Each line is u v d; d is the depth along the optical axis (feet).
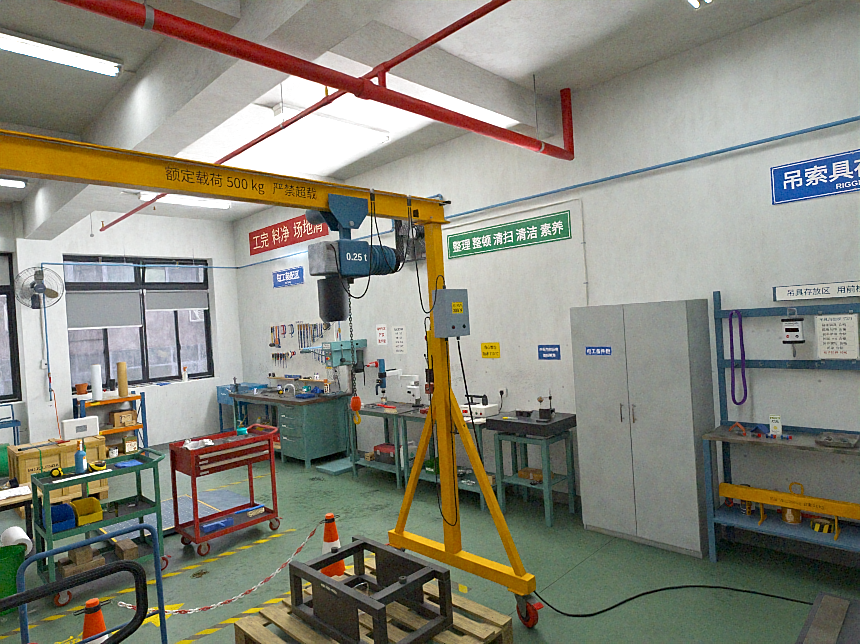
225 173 8.157
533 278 16.689
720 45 12.719
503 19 11.328
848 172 11.147
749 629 9.516
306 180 9.054
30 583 13.156
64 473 13.125
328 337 24.467
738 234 12.649
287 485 19.951
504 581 10.294
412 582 9.081
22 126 15.197
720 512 12.340
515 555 10.218
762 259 12.330
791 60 11.757
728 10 11.537
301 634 9.438
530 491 17.141
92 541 7.862
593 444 13.902
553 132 15.814
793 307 11.816
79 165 6.799
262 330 28.855
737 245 12.675
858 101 10.995
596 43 12.611
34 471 18.312
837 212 11.324
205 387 29.186
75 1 6.650
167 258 28.764
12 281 24.020
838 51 11.181
